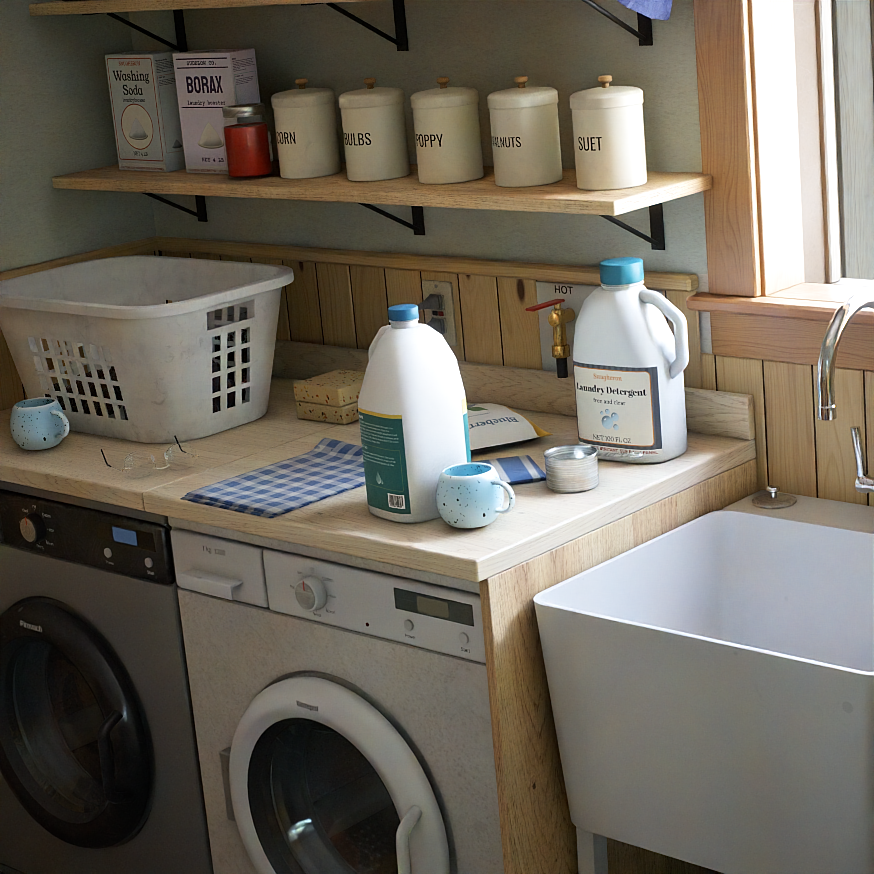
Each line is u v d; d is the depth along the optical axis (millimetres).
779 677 2513
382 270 3651
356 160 3373
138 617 3338
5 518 3528
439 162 3253
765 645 3090
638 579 2954
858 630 2970
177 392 3417
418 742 2941
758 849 2626
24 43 3796
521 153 3136
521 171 3144
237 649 3178
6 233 3815
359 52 3568
